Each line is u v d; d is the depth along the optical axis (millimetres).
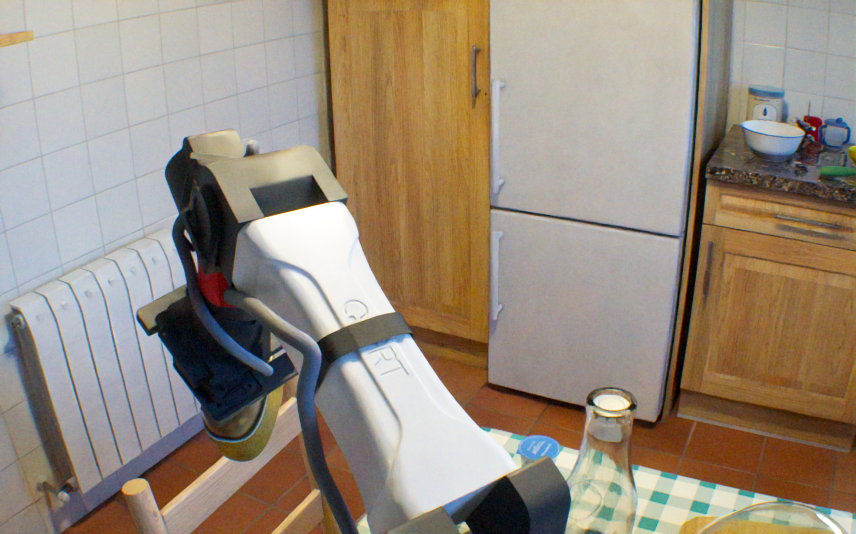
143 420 2008
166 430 2097
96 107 1829
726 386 2249
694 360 2274
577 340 2375
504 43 2126
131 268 1903
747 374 2204
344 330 362
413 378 358
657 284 2172
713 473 2151
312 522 1135
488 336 2636
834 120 2204
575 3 1979
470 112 2352
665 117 1979
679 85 1926
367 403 345
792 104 2371
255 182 411
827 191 1858
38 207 1725
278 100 2487
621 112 2036
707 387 2284
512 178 2278
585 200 2189
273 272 383
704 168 2164
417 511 314
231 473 958
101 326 1824
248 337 530
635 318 2247
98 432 1859
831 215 1908
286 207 419
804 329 2057
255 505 2085
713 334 2220
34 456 1813
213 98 2215
